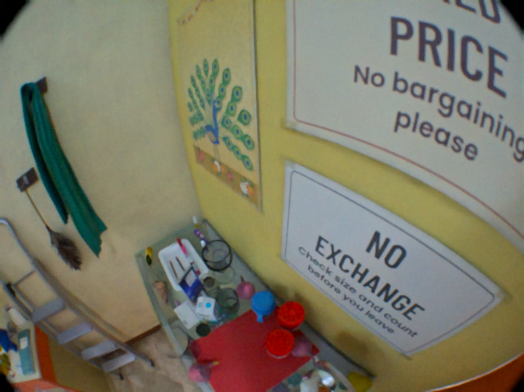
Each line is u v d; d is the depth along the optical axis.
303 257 0.435
